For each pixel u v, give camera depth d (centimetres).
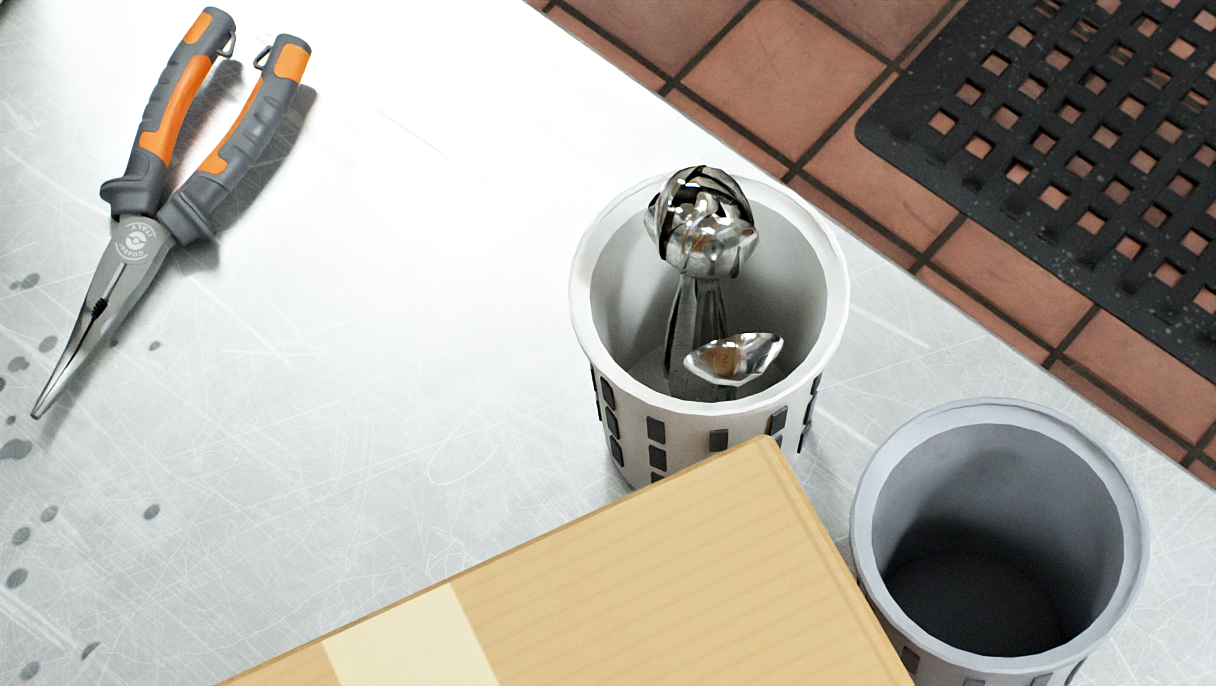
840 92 223.5
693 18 227.8
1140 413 207.5
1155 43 224.4
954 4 228.3
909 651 91.7
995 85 222.5
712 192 92.6
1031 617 103.1
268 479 107.2
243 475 107.3
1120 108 222.2
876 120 221.2
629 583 77.8
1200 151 219.8
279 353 110.2
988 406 93.7
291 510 106.5
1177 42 225.5
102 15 119.4
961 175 217.9
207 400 109.1
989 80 222.8
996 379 108.9
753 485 79.4
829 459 107.2
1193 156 219.6
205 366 109.9
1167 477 106.5
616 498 106.5
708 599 77.5
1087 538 96.2
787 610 77.3
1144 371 209.3
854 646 76.7
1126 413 207.4
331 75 117.4
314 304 111.4
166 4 119.6
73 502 106.8
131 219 111.7
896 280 111.5
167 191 114.4
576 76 117.1
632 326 106.1
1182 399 207.9
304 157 115.2
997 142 219.6
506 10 119.1
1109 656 102.6
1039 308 212.4
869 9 227.9
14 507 106.8
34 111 116.7
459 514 106.2
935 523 101.7
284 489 106.9
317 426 108.4
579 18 228.2
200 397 109.2
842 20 227.4
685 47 226.2
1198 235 215.7
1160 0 228.1
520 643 76.9
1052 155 218.8
